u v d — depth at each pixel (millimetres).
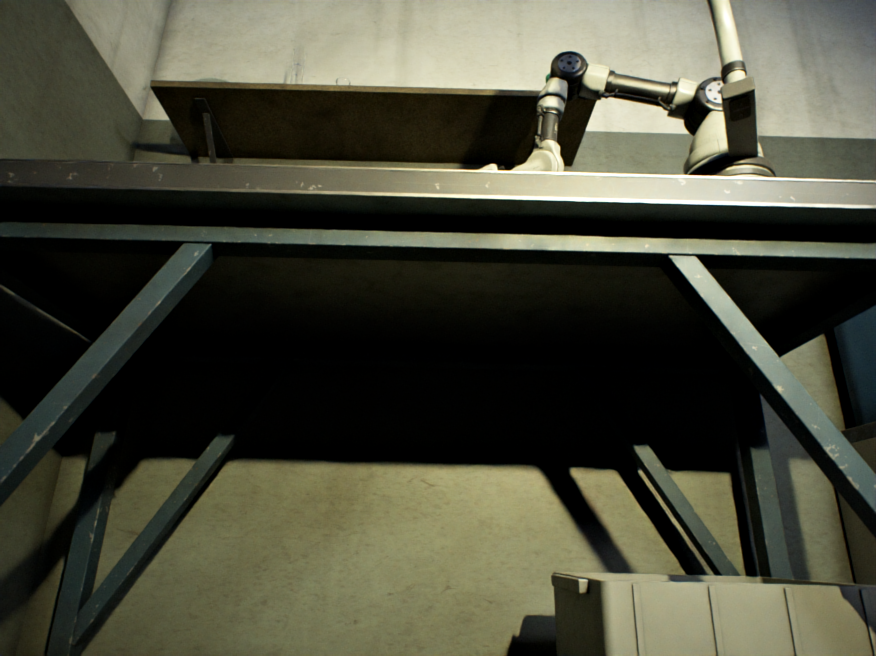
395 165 1482
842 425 1268
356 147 1434
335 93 1265
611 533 1185
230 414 1258
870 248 748
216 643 1107
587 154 1502
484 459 1232
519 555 1168
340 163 1482
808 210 712
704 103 947
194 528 1177
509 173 721
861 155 1512
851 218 727
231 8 1657
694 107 972
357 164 1482
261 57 1597
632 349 1207
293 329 1140
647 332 1113
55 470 1200
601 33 1643
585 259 762
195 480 1111
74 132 1234
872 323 1174
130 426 1246
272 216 751
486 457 1234
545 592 1146
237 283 945
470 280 917
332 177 715
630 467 1231
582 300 980
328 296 987
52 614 1120
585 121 1331
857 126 1544
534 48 1621
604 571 1160
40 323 1142
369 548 1169
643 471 1153
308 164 1480
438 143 1414
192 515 1186
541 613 1133
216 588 1140
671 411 1273
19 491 1095
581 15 1665
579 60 1008
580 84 1021
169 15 1644
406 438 1245
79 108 1249
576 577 835
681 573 1161
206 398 1269
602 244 745
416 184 713
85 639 1042
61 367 1211
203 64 1586
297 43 1616
